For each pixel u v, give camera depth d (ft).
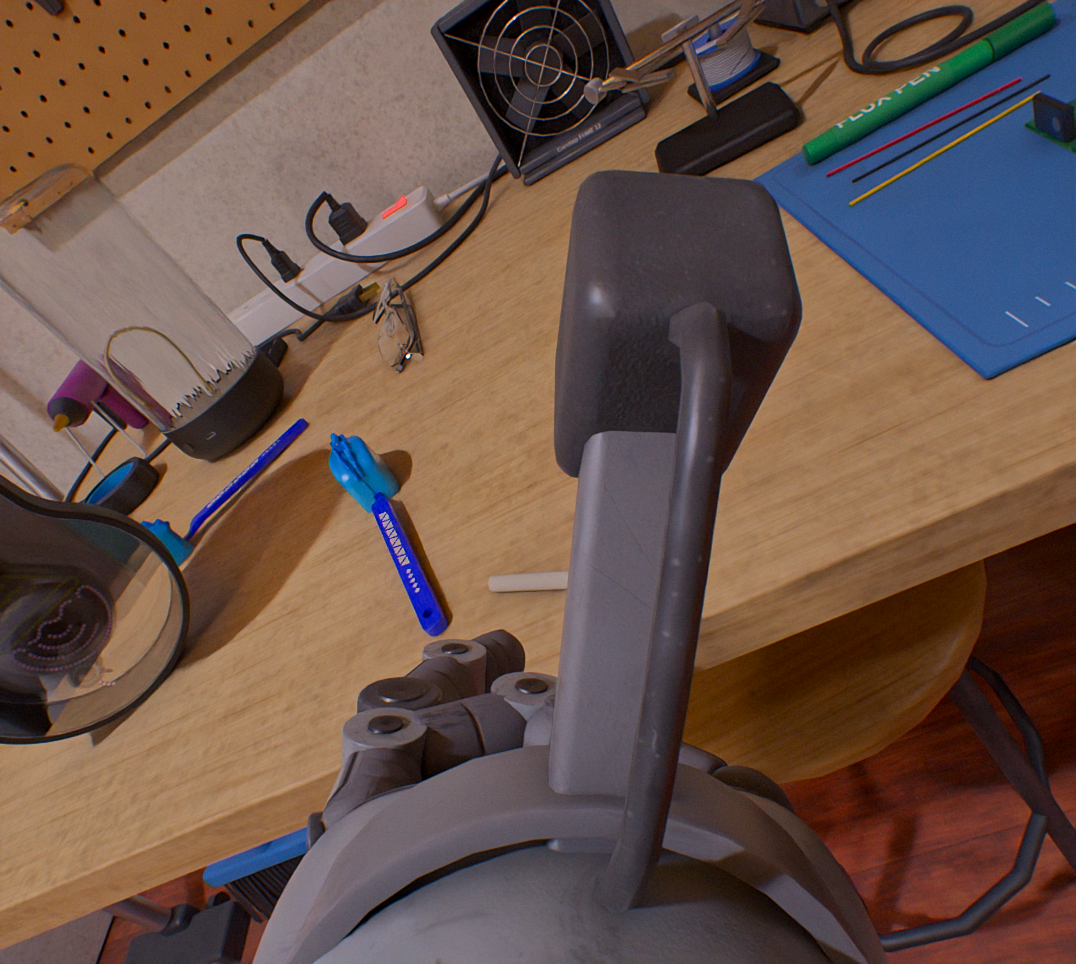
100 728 1.219
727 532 0.794
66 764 1.195
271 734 0.967
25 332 2.663
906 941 1.994
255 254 2.547
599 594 0.215
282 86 2.232
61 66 2.089
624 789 0.222
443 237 2.188
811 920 0.220
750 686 1.567
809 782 3.027
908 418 0.770
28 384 2.793
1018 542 0.699
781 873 0.219
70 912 1.035
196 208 2.436
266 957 0.246
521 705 0.403
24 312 2.616
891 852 2.703
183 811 0.951
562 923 0.197
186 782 0.991
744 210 0.189
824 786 2.985
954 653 1.413
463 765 0.255
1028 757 2.146
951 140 1.080
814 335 0.948
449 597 0.970
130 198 2.402
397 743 0.355
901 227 0.995
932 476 0.704
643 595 0.215
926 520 0.677
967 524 0.679
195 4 2.020
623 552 0.214
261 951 0.253
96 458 2.560
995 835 2.576
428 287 1.929
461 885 0.219
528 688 0.419
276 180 2.400
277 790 0.887
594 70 2.003
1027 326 0.758
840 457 0.782
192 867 0.981
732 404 0.197
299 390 1.901
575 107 2.034
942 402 0.761
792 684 1.519
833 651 1.522
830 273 1.025
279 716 0.985
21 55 2.067
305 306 2.384
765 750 1.462
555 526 0.957
